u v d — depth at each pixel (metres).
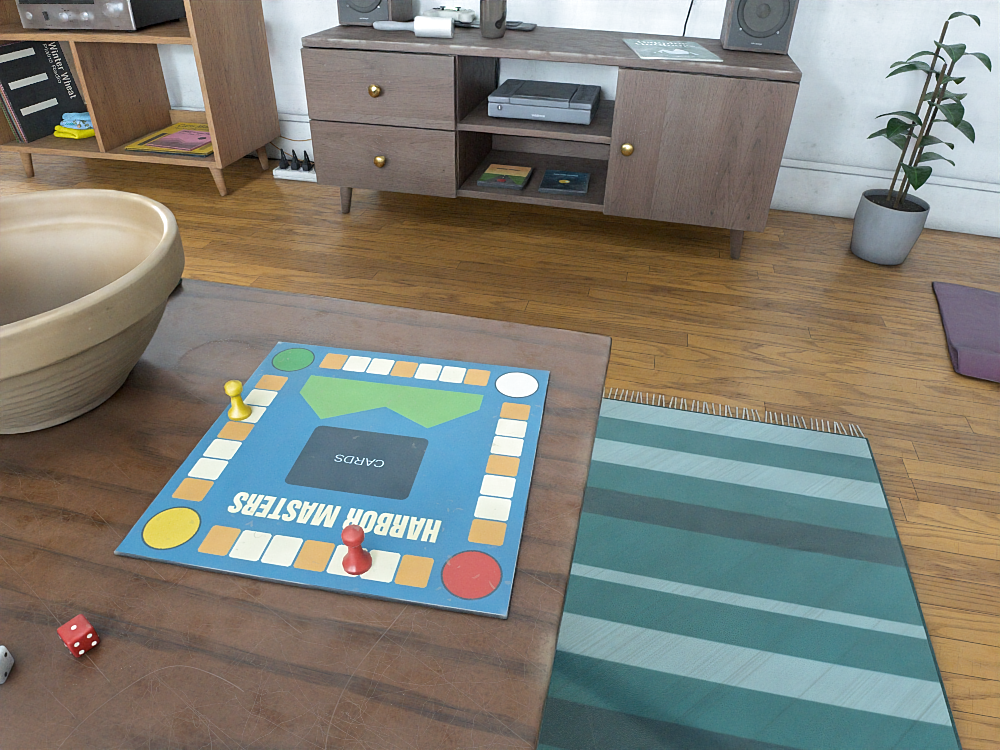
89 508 0.459
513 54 1.684
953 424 1.307
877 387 1.406
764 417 1.313
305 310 0.688
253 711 0.346
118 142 2.232
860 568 1.004
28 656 0.365
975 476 1.184
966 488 1.158
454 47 1.706
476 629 0.392
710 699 0.832
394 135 1.862
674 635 0.907
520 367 0.613
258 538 0.439
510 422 0.544
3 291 0.603
